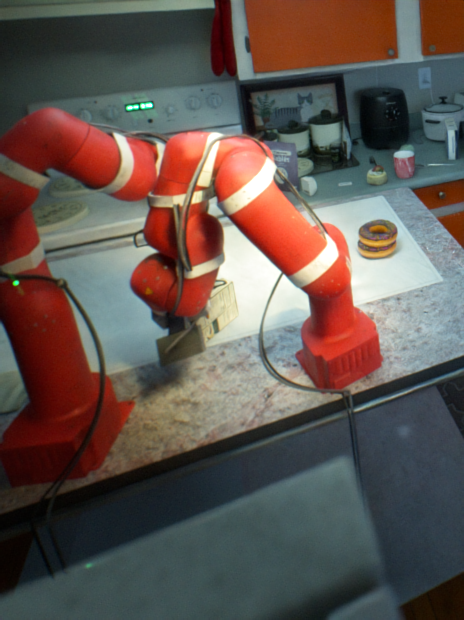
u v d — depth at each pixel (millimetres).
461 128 2346
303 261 717
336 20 1900
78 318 1051
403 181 1929
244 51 1796
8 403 823
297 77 2295
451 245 1324
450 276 1185
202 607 154
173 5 1614
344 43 1935
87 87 1933
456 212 2117
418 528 1243
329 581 161
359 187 1885
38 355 679
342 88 2359
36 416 708
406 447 1472
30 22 1804
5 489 683
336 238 829
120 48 1954
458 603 1262
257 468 1412
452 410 1856
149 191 772
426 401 1637
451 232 2110
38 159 653
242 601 155
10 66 1807
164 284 754
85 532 1119
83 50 1899
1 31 1772
